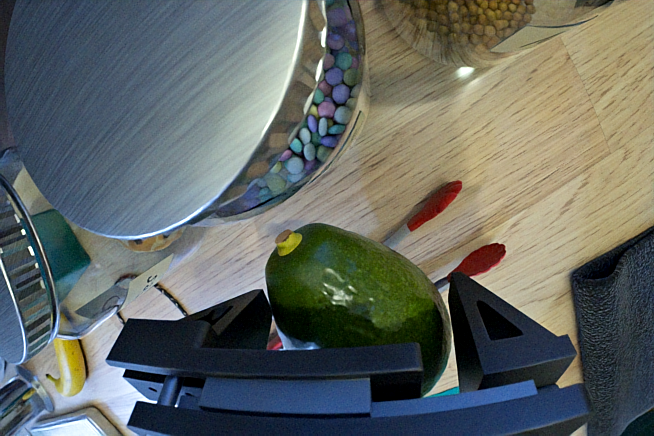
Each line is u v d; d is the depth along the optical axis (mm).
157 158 53
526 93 170
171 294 249
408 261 130
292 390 64
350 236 118
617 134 164
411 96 183
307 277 104
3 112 1340
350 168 200
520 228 193
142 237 59
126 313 266
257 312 117
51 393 361
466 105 179
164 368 69
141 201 56
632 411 206
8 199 83
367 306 104
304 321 105
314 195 208
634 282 176
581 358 205
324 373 64
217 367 68
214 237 227
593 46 153
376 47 178
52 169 58
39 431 389
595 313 177
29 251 86
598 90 160
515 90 171
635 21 139
